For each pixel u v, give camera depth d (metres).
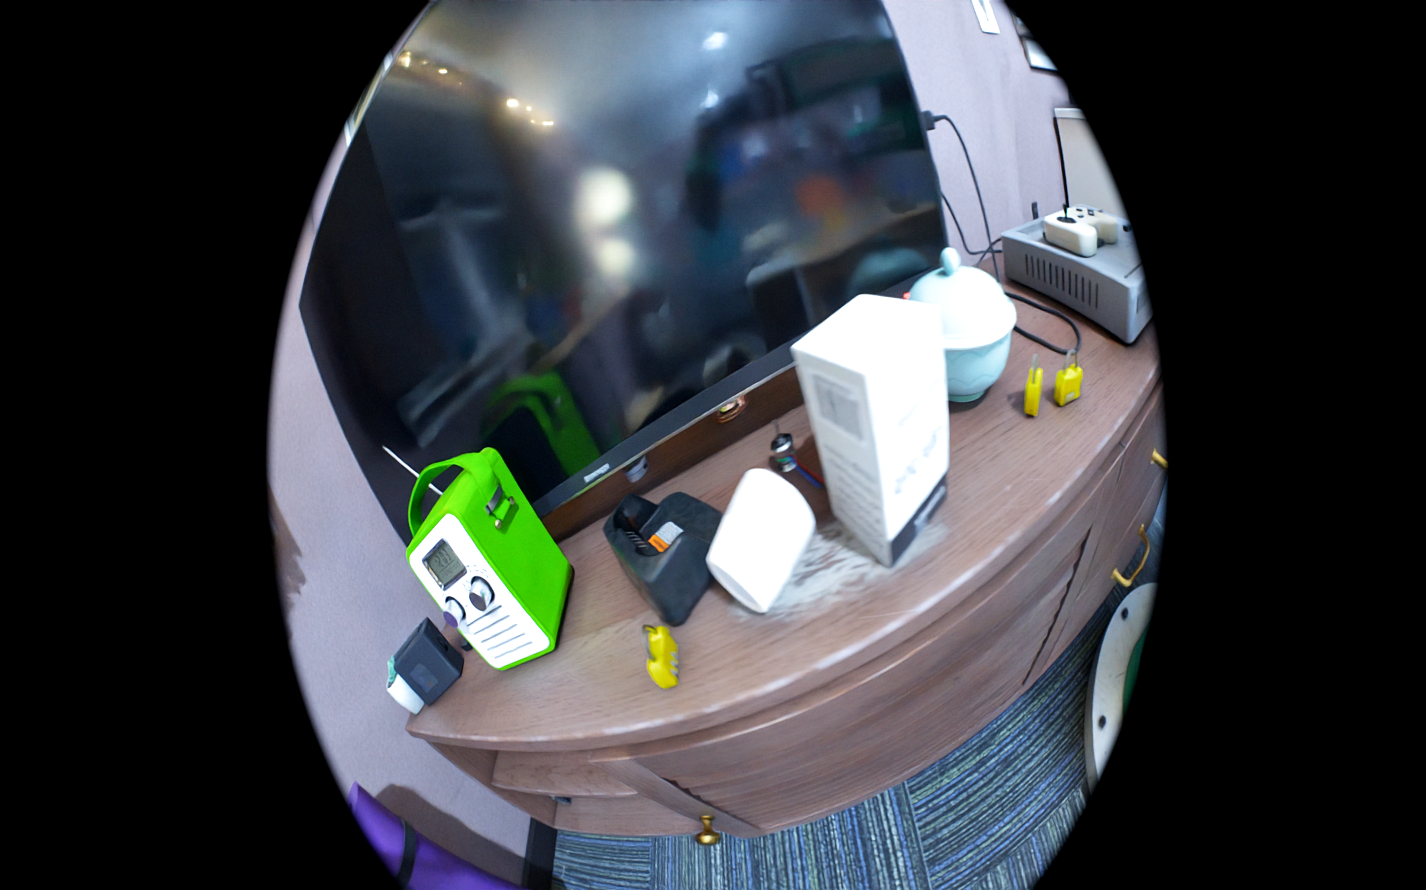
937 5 0.259
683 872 0.504
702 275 0.295
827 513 0.269
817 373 0.190
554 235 0.266
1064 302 0.235
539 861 0.537
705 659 0.232
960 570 0.173
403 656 0.301
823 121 0.233
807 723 0.208
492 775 0.454
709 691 0.212
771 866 0.458
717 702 0.204
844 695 0.194
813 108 0.228
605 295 0.296
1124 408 0.126
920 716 0.249
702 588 0.269
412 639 0.309
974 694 0.260
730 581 0.231
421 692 0.323
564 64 0.194
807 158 0.250
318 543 0.302
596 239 0.272
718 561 0.216
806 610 0.220
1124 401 0.129
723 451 0.415
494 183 0.233
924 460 0.184
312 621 0.243
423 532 0.231
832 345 0.180
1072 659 0.348
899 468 0.175
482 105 0.193
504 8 0.147
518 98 0.200
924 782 0.429
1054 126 0.301
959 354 0.219
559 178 0.243
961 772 0.396
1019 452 0.191
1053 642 0.263
